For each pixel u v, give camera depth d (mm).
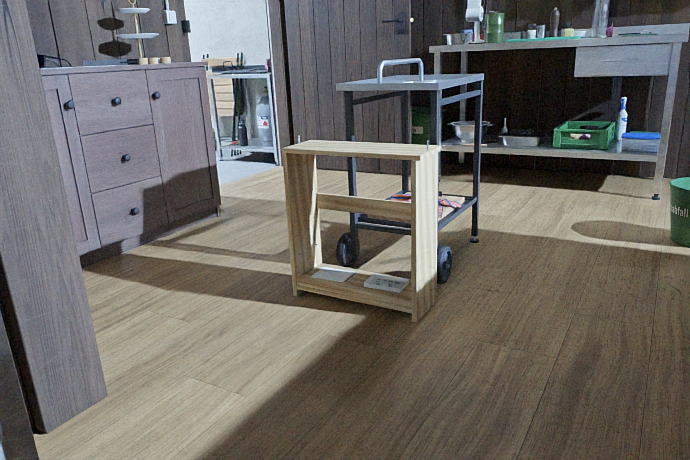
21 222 1229
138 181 2607
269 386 1505
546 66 3718
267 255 2492
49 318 1315
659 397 1388
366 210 1990
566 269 2194
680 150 3468
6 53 1159
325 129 4149
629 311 1833
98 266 2449
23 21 1181
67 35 2686
